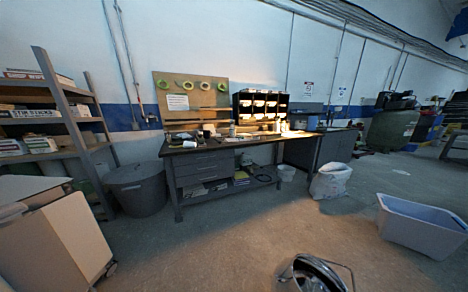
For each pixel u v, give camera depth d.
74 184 1.056
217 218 1.137
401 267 0.743
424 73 3.628
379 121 2.746
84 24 1.064
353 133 1.932
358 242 0.892
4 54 0.961
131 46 1.208
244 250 0.861
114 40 1.145
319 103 2.334
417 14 2.724
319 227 1.018
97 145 1.129
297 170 2.059
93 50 1.124
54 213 0.451
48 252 0.426
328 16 1.919
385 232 0.891
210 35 1.422
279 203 1.307
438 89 4.357
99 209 1.102
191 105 1.536
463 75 4.896
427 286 0.659
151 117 1.364
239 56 1.602
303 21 1.791
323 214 1.148
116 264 0.774
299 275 0.669
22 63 1.003
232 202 1.342
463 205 1.208
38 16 0.969
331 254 0.821
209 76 1.519
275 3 1.551
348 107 2.717
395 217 0.834
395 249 0.840
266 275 0.724
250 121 1.923
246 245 0.894
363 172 1.926
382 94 2.629
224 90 1.574
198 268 0.766
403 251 0.827
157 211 1.232
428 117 3.034
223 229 1.025
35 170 1.097
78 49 1.090
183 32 1.325
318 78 2.195
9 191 0.481
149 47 1.258
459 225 0.738
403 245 0.849
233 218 1.132
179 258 0.823
